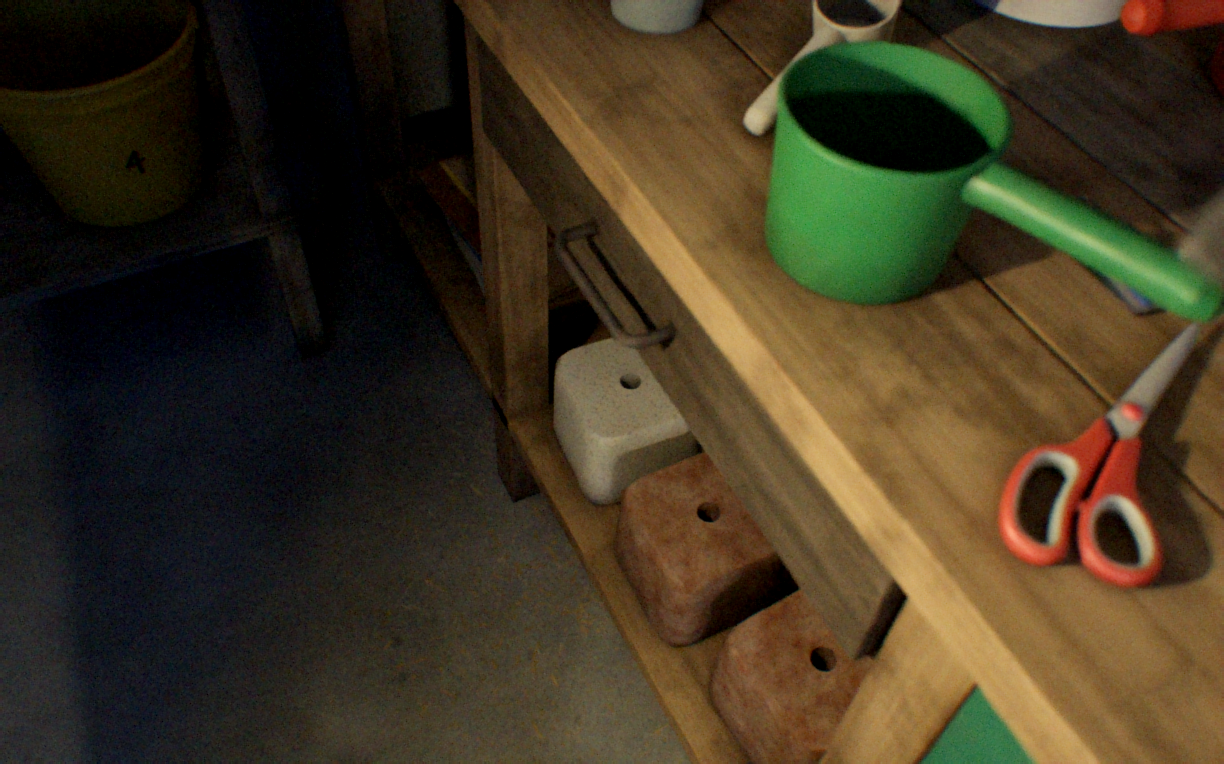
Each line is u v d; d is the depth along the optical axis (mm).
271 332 1704
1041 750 465
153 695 1295
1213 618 482
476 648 1354
